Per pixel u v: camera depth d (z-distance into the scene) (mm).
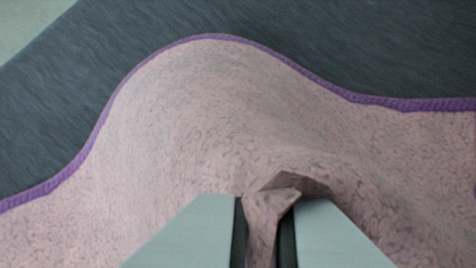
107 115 241
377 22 268
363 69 261
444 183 225
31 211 242
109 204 228
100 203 232
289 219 138
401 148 231
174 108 193
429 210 213
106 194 231
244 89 201
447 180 226
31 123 266
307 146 173
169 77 215
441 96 246
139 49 272
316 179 142
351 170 148
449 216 216
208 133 171
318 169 144
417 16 265
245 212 137
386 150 230
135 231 209
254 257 134
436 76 250
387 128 236
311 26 270
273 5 274
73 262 229
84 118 265
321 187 144
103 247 226
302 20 271
